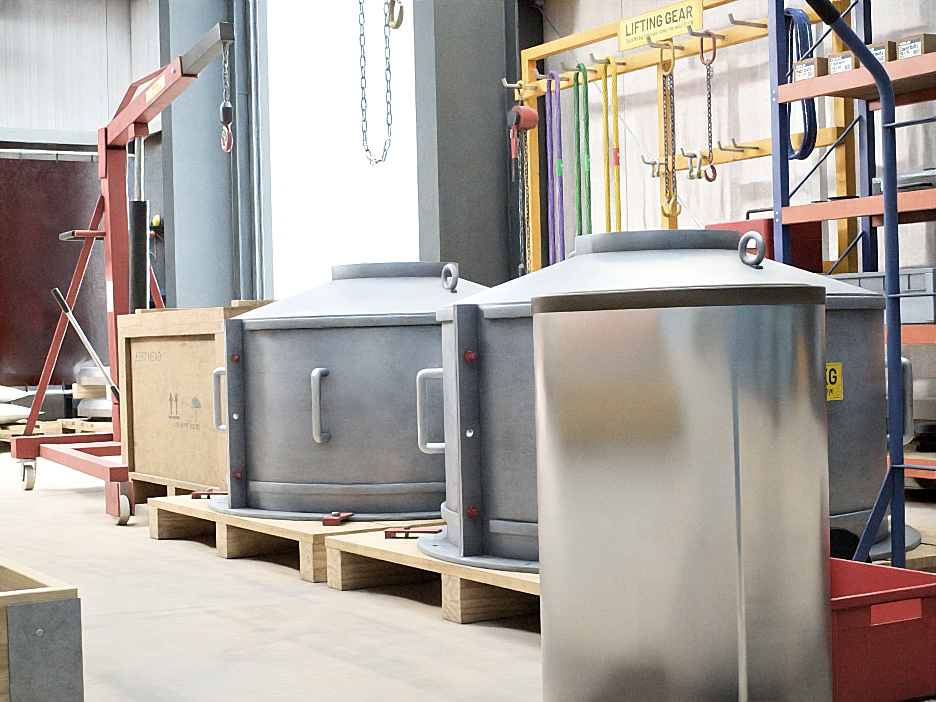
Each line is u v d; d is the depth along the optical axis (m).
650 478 1.888
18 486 6.095
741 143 5.678
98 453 5.737
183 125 9.791
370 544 3.247
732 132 6.175
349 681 2.438
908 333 4.561
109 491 4.688
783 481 1.851
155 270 11.265
